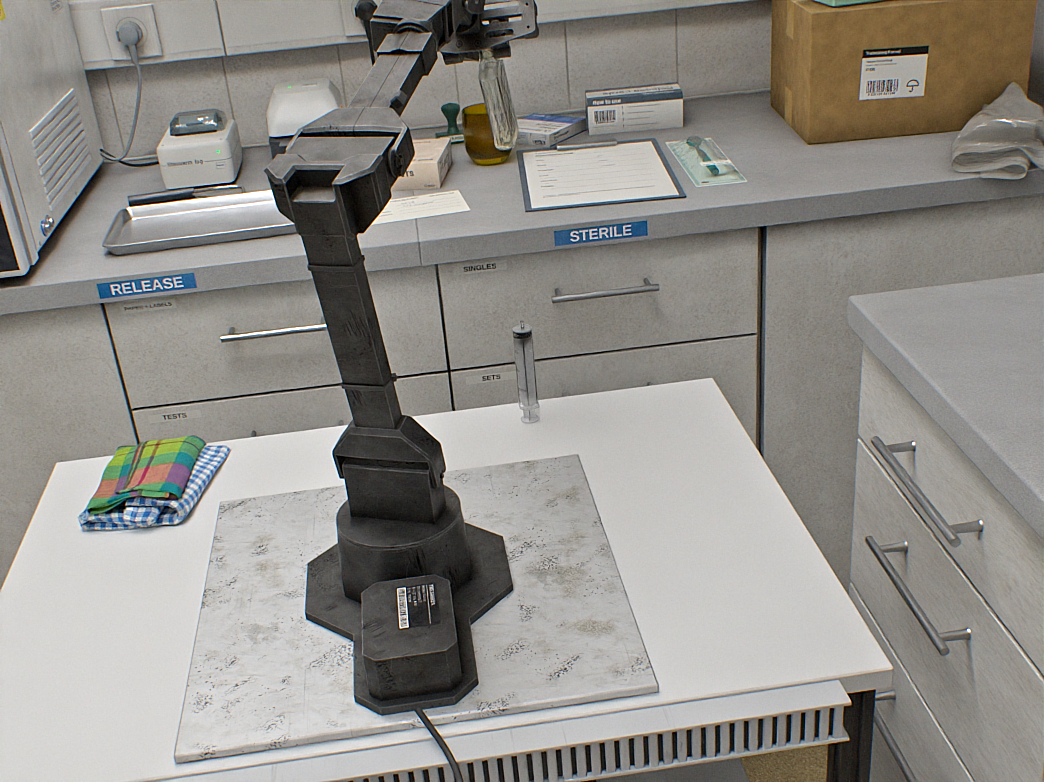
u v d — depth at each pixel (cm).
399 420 112.2
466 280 170.1
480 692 106.3
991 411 112.2
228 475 146.6
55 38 187.8
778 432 187.1
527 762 102.4
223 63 210.3
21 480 176.6
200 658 113.8
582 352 177.2
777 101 207.2
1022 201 174.0
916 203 170.2
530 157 195.1
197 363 171.3
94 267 165.9
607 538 127.8
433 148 190.4
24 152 165.9
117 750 105.0
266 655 113.4
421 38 113.2
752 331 178.7
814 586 117.6
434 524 116.0
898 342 126.8
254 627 117.4
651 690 105.6
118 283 162.7
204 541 133.8
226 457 150.7
